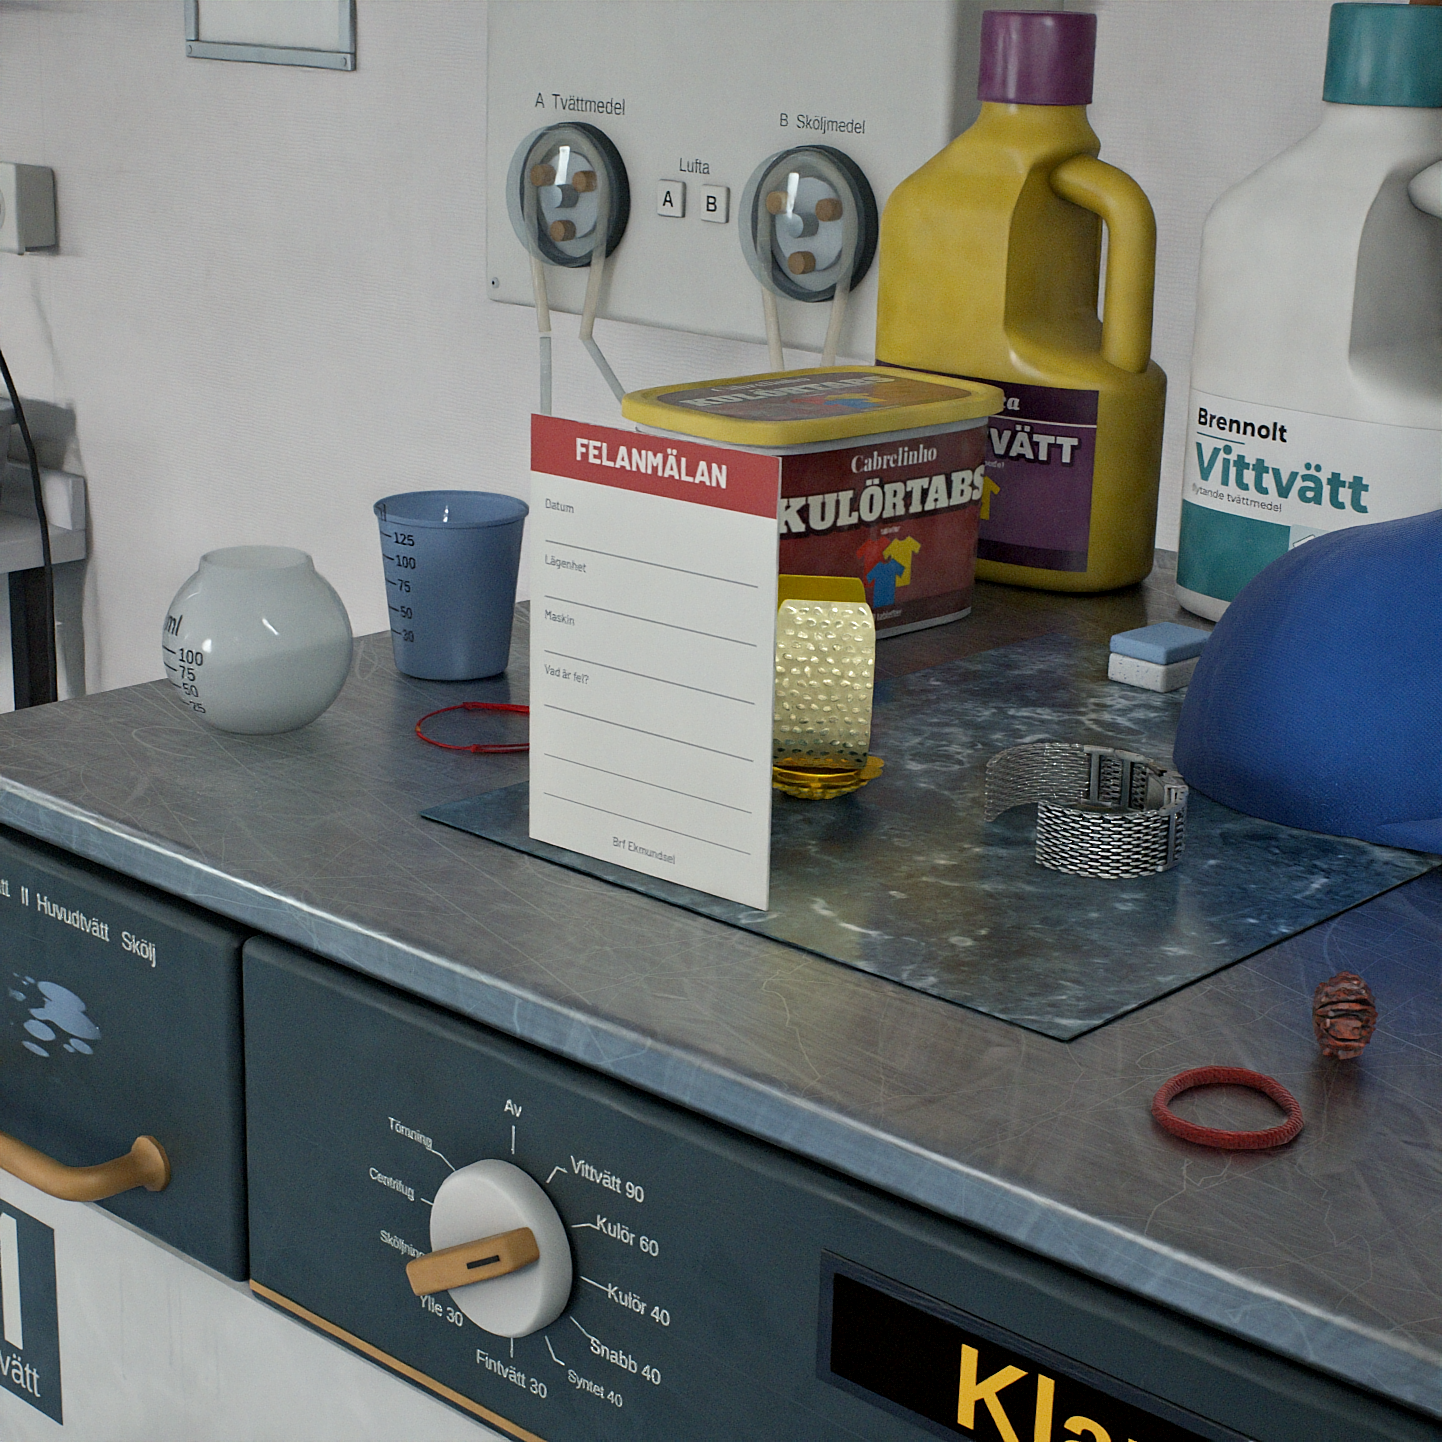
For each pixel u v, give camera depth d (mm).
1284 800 963
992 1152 703
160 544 2496
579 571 887
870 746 1046
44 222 2501
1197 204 1678
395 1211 862
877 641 1208
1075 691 1131
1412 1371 616
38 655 2574
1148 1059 764
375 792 978
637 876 895
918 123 1663
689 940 844
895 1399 723
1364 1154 708
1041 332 1293
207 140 2335
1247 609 995
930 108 1655
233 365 2371
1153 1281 663
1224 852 936
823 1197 730
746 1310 759
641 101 1817
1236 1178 692
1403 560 948
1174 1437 661
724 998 799
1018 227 1276
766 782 854
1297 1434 637
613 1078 792
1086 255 1327
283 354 2320
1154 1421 664
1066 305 1320
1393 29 1154
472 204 2124
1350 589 953
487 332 2140
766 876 862
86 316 2507
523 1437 839
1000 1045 771
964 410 1205
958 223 1288
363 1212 874
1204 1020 793
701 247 1806
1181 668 1134
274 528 2375
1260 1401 643
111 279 2469
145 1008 939
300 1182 895
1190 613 1275
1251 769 972
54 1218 1024
